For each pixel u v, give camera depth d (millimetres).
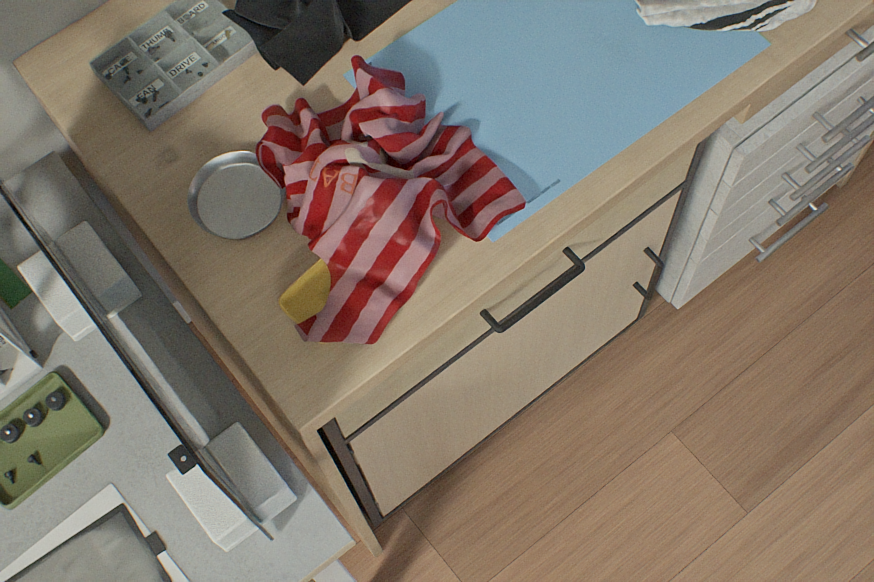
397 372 1278
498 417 1807
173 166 1198
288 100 1226
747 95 1207
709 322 2006
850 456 1900
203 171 1170
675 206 1528
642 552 1850
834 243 2058
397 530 1880
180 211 1176
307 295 1130
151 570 1114
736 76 1216
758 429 1925
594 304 1651
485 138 1195
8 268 1255
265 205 1167
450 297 1125
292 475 1151
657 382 1965
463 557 1858
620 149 1183
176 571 1115
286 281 1139
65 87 1244
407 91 1222
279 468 1154
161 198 1183
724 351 1983
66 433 1175
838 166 1770
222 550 1123
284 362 1105
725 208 1594
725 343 1989
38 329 1227
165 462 1161
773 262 2047
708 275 1894
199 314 1352
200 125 1217
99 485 1154
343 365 1101
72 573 1115
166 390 1193
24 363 1209
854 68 1489
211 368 1201
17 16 1225
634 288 1744
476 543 1866
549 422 1944
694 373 1969
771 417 1932
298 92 1229
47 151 1430
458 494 1900
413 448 1595
